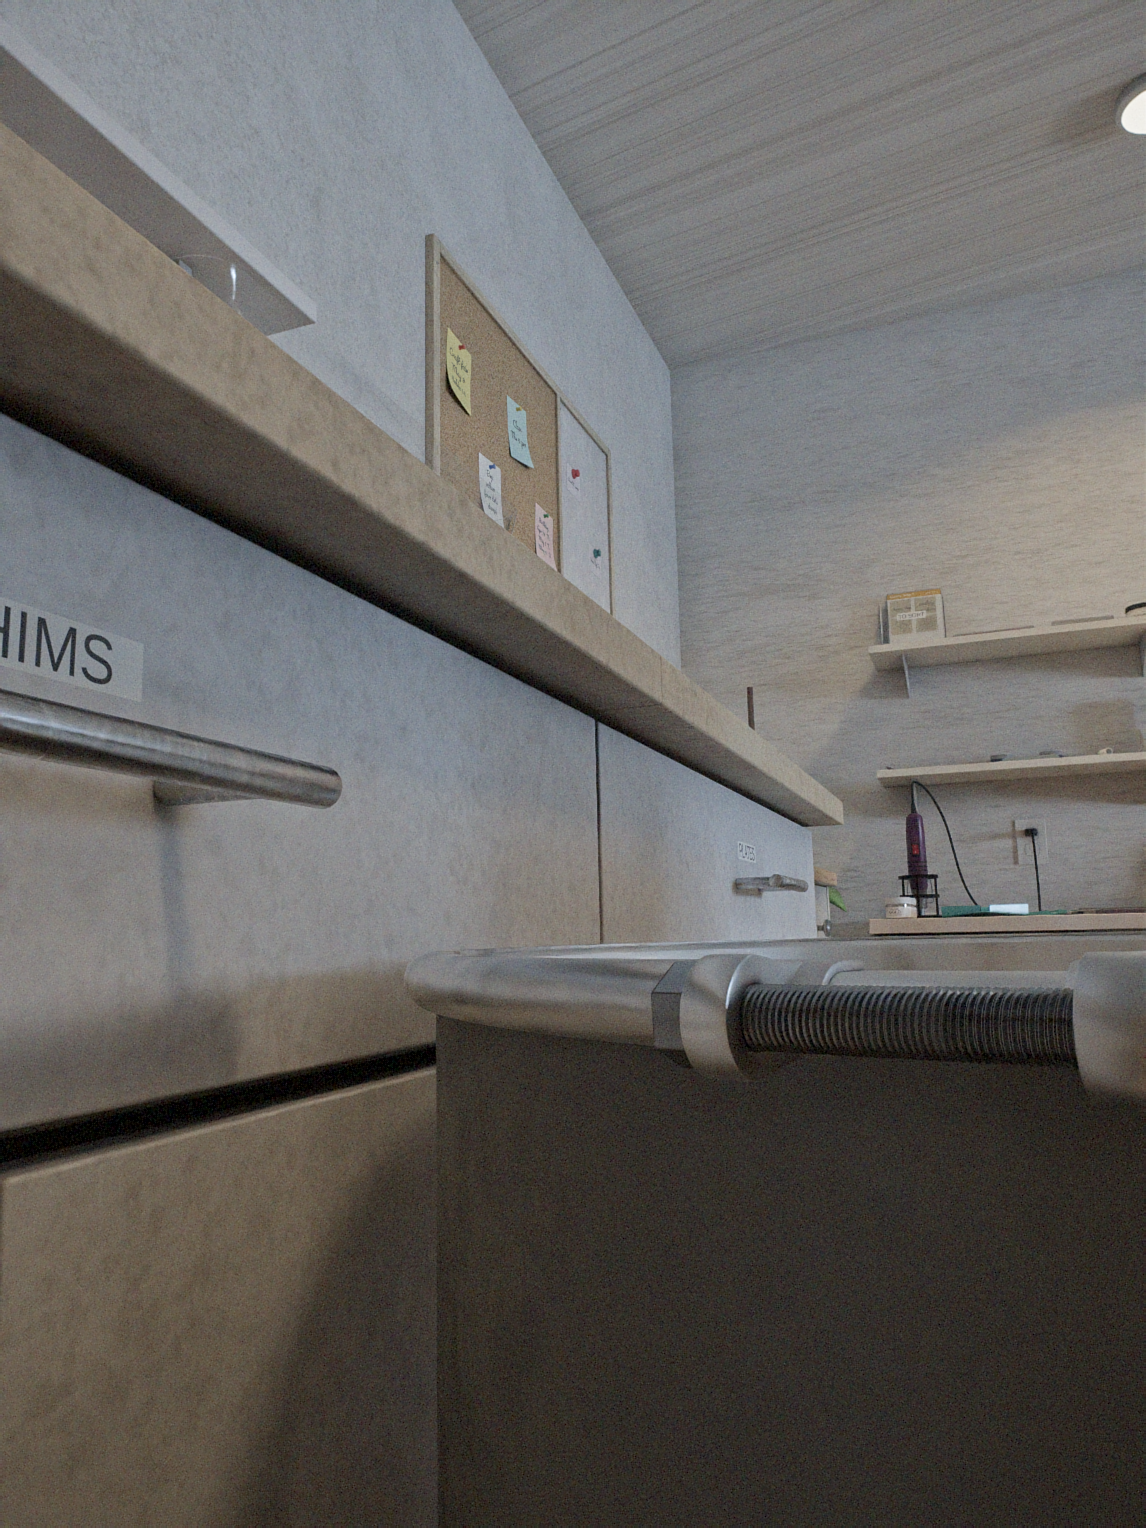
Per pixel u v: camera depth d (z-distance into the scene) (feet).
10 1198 0.779
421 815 1.392
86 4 3.619
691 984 0.441
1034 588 9.230
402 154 5.709
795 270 9.189
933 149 7.779
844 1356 0.460
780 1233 0.488
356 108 5.286
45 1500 0.786
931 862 9.235
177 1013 0.952
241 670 1.073
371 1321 1.197
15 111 2.426
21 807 0.815
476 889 1.524
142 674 0.944
